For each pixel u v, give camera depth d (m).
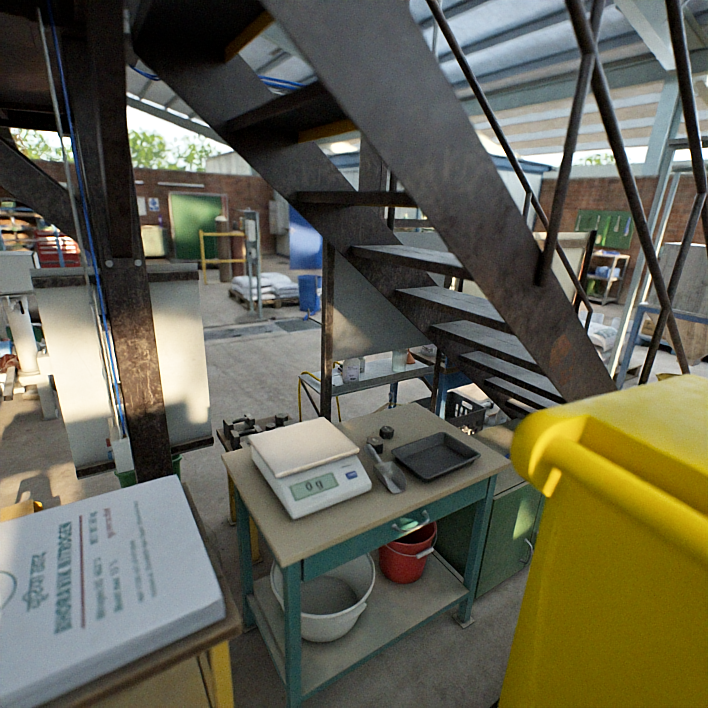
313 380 2.148
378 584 1.768
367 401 3.864
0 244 4.405
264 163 1.403
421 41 0.801
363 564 1.684
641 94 10.162
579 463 0.812
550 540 1.030
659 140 7.883
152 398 1.749
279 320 6.380
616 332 4.401
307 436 1.442
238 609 1.851
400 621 1.614
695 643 0.772
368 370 2.309
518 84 11.095
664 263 3.732
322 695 1.541
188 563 1.074
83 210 1.457
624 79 8.387
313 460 1.309
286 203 12.833
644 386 1.063
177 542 1.137
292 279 9.788
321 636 1.495
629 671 0.902
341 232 1.639
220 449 3.027
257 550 2.081
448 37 1.636
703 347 3.670
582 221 8.860
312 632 1.483
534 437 0.877
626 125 11.621
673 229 7.551
